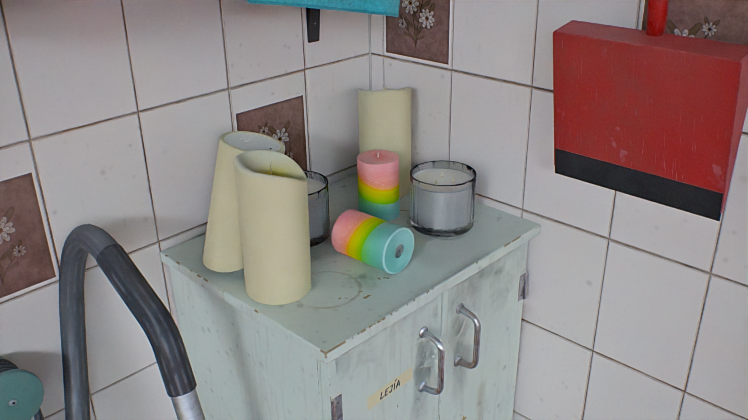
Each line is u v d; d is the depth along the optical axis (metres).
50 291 0.978
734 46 0.824
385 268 0.986
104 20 0.922
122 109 0.978
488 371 1.189
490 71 1.121
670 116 0.883
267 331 0.953
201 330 1.096
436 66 1.196
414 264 1.035
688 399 1.057
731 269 0.948
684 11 0.884
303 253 0.932
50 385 1.018
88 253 0.954
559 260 1.145
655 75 0.871
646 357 1.086
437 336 1.040
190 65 1.035
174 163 1.064
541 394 1.264
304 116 1.223
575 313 1.156
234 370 1.061
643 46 0.863
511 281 1.155
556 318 1.187
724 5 0.849
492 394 1.225
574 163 1.024
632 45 0.873
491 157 1.175
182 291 1.099
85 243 0.901
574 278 1.135
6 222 0.906
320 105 1.242
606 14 0.957
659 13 0.866
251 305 0.944
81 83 0.925
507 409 1.287
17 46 0.853
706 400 1.036
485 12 1.092
